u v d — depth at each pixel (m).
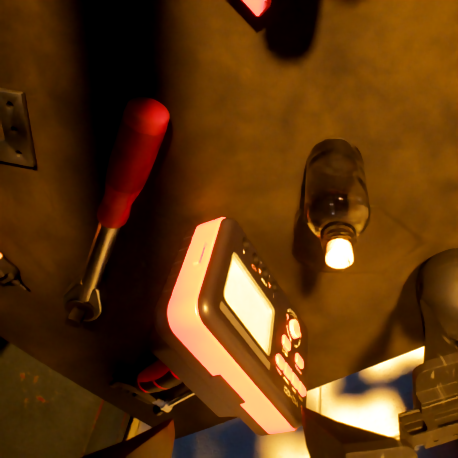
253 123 0.302
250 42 0.270
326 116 0.296
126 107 0.278
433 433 0.239
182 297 0.279
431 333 0.277
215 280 0.287
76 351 0.473
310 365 0.461
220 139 0.311
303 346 0.390
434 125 0.295
